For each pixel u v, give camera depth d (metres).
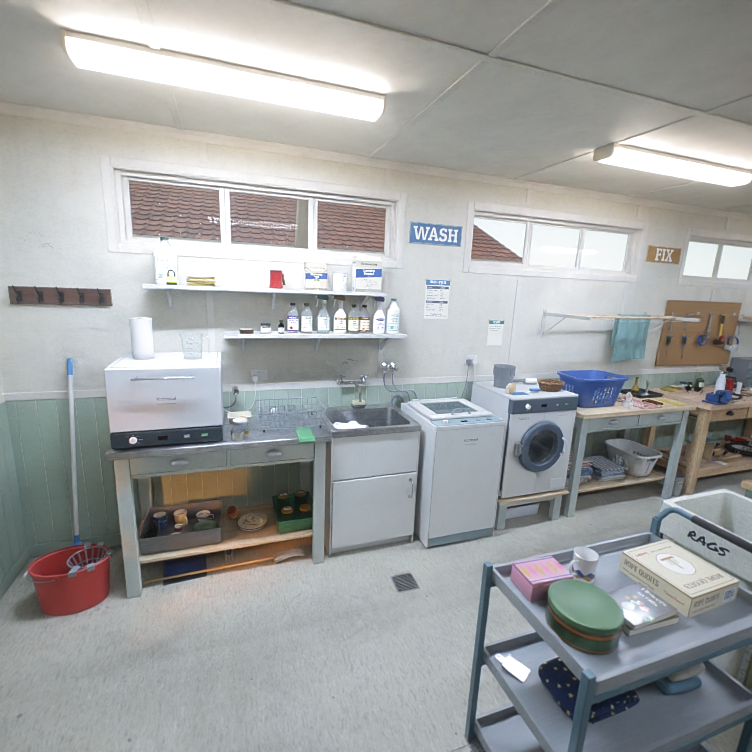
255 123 2.269
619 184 3.194
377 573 2.649
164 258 2.405
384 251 3.082
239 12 1.334
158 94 1.959
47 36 1.516
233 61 1.635
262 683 1.892
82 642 2.064
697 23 1.294
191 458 2.304
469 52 1.490
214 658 2.007
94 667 1.935
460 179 3.066
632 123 2.060
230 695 1.831
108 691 1.826
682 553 1.491
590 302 3.722
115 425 2.142
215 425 2.310
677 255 3.935
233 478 2.982
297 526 2.714
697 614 1.303
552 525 3.281
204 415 2.278
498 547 2.970
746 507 2.130
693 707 1.348
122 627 2.161
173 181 2.535
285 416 2.840
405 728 1.725
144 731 1.672
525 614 1.267
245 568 2.643
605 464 3.753
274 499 2.987
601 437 4.133
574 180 3.135
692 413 3.835
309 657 2.034
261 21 1.376
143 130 2.360
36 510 2.607
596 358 3.890
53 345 2.452
